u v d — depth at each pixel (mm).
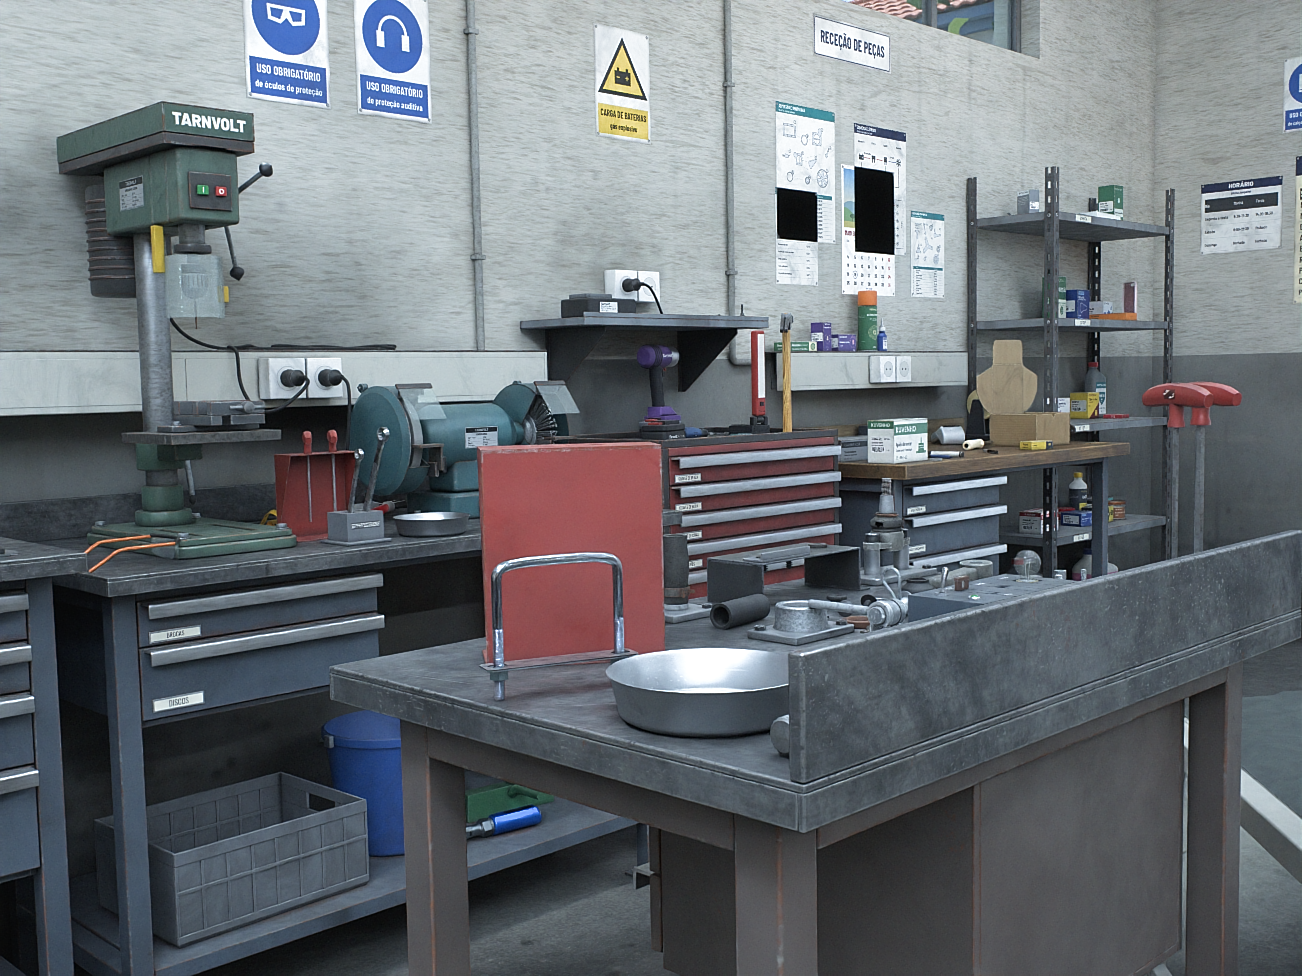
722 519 3324
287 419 3069
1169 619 1165
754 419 3673
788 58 4236
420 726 1153
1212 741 1385
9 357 2469
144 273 2560
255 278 2998
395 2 3218
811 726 822
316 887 2568
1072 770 1237
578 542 1169
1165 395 1329
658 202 3865
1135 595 1118
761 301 4199
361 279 3189
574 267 3653
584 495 1167
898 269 4699
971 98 4971
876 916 1200
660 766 906
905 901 1176
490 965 2685
